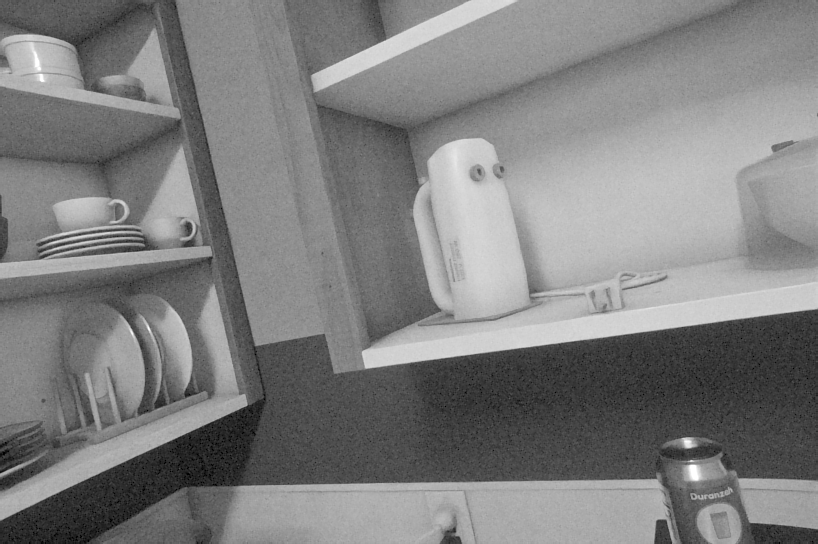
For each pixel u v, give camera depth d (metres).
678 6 0.567
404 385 0.868
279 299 0.968
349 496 0.942
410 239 0.749
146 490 1.065
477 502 0.831
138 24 1.020
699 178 0.643
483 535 0.833
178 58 0.978
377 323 0.631
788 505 0.647
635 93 0.665
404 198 0.757
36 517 0.903
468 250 0.564
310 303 0.937
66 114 0.834
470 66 0.602
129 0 0.991
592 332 0.446
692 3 0.569
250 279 0.994
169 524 0.717
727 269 0.539
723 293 0.411
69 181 1.046
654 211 0.669
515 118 0.734
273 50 0.562
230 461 1.067
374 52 0.535
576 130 0.700
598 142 0.690
